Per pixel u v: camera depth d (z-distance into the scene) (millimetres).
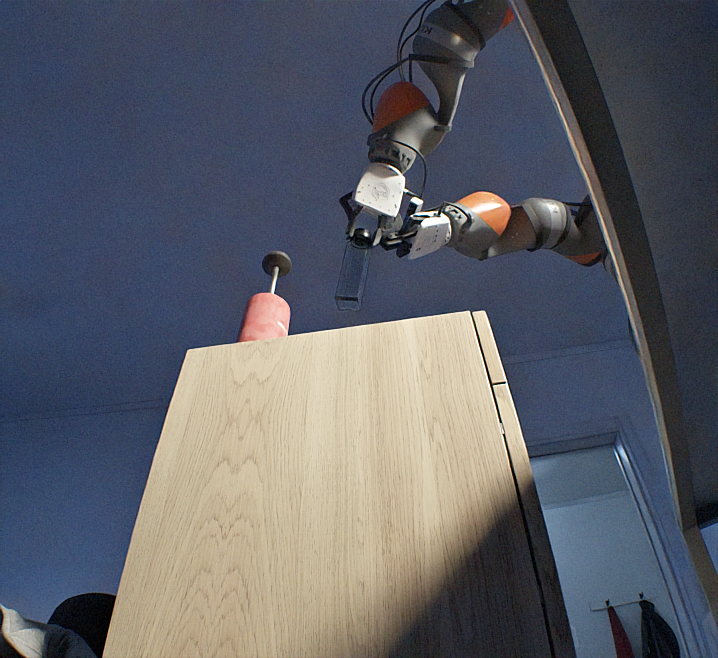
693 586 2047
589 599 3975
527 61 2167
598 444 2880
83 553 2790
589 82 367
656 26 360
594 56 382
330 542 467
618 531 4387
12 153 2387
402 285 3022
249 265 2917
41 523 2996
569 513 4649
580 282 3008
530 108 2319
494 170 2543
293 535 479
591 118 387
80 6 1936
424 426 553
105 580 2635
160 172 2522
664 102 404
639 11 353
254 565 460
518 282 3010
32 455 3486
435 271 2958
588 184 464
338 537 470
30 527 2980
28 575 2699
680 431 672
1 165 2426
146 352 3357
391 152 1047
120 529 2897
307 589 434
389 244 1094
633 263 483
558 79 368
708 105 402
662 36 365
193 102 2288
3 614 503
